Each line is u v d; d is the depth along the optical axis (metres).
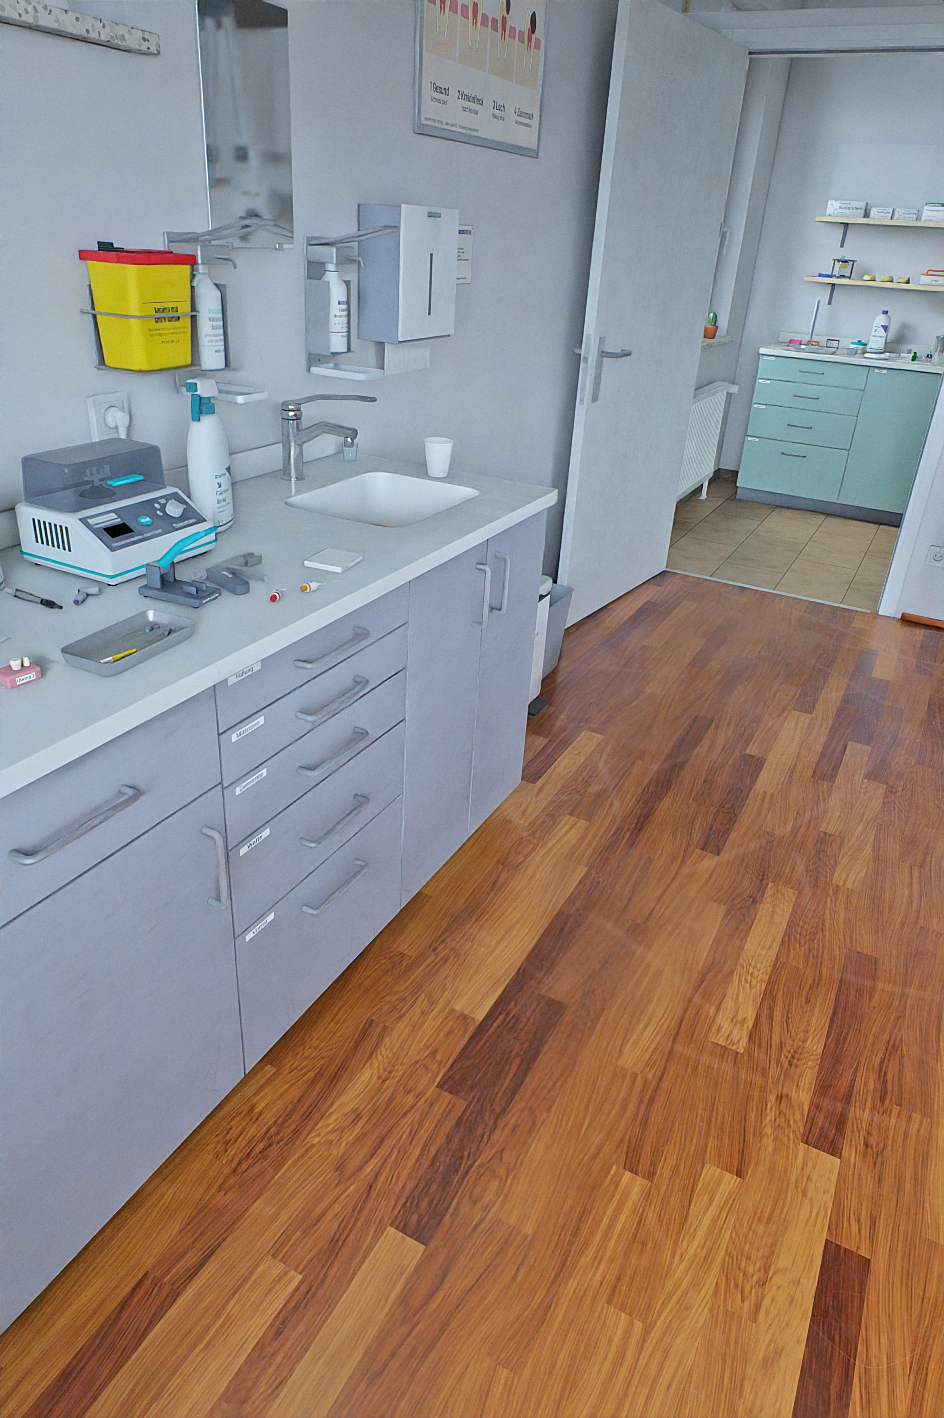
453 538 1.750
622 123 2.934
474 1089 1.726
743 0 4.430
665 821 2.553
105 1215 1.349
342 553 1.608
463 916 2.156
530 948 2.073
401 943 2.064
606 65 3.137
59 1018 1.157
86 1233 1.320
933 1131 1.700
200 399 1.613
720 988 1.995
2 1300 1.200
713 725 3.074
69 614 1.327
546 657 3.262
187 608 1.372
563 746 2.893
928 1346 1.365
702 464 5.409
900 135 5.102
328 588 1.478
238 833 1.395
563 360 3.464
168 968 1.329
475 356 2.857
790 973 2.048
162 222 1.688
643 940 2.117
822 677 3.466
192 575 1.461
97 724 1.057
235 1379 1.276
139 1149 1.381
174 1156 1.570
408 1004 1.904
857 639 3.823
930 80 4.952
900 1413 1.284
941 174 5.083
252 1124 1.634
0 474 1.531
